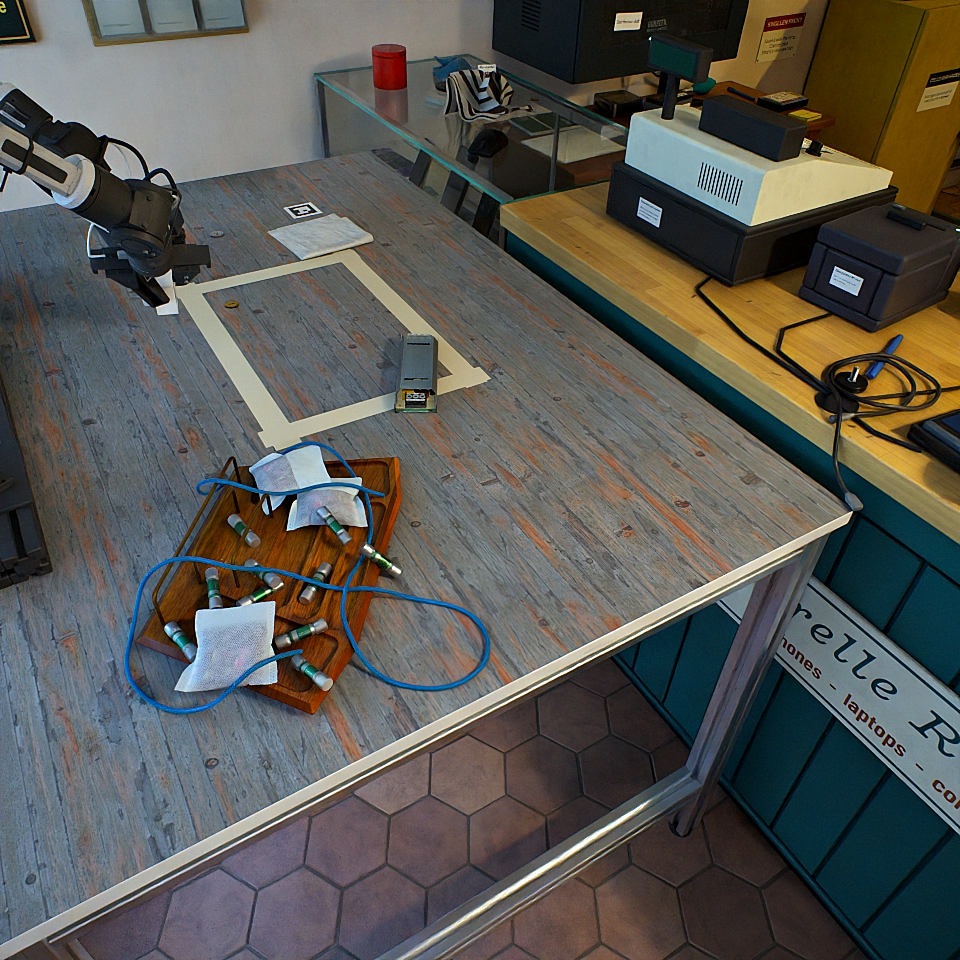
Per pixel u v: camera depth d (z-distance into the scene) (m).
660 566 0.917
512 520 0.968
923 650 1.047
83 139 1.057
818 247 1.229
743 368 1.132
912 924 1.238
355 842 1.552
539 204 1.556
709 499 1.006
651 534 0.956
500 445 1.078
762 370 1.128
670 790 1.424
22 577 0.872
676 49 1.306
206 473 1.020
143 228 0.912
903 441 1.002
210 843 0.679
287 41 2.134
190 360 1.216
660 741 1.731
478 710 0.792
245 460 1.042
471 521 0.965
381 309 1.348
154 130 2.092
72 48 1.902
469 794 1.630
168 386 1.163
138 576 0.887
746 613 1.158
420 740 0.766
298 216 1.624
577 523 0.967
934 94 3.012
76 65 1.925
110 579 0.883
